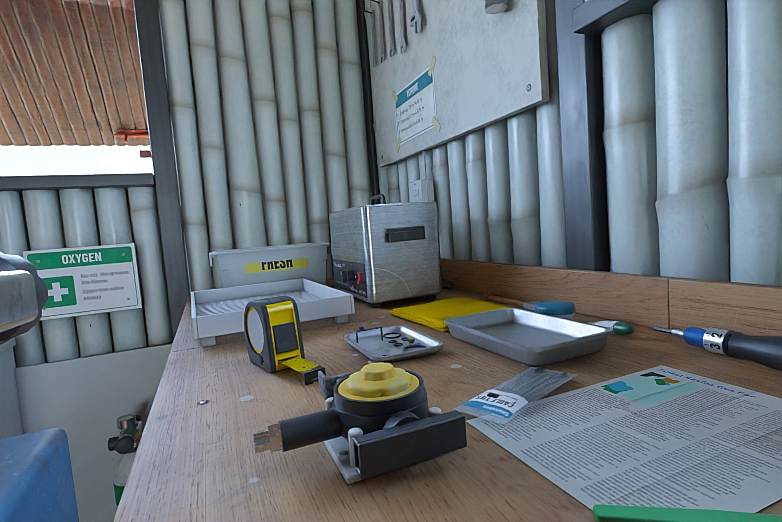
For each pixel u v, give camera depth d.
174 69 1.299
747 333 0.480
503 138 0.909
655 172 0.626
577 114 0.697
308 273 1.157
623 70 0.626
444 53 1.007
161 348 1.288
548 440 0.315
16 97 1.461
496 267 0.889
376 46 1.364
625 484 0.258
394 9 1.222
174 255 1.312
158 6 1.298
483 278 0.935
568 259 0.745
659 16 0.573
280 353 0.522
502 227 0.926
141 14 1.252
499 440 0.320
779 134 0.474
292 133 1.440
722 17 0.529
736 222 0.514
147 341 1.373
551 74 0.752
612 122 0.649
